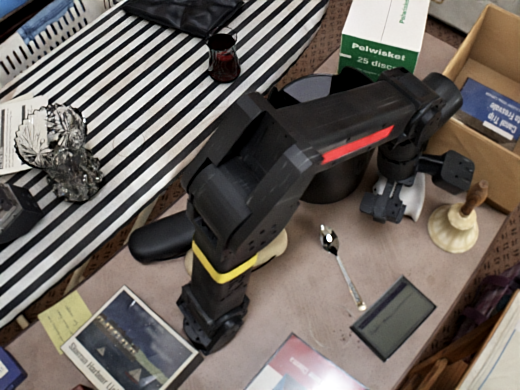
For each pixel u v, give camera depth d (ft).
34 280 2.224
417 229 2.394
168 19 3.299
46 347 2.139
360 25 2.635
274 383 1.917
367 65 2.692
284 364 1.974
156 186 2.582
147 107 2.928
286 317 2.168
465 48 2.760
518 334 1.918
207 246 1.505
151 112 2.899
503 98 2.815
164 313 2.238
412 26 2.588
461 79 3.013
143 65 3.162
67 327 2.208
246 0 3.490
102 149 2.746
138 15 3.412
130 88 3.042
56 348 2.134
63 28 6.532
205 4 3.326
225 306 1.747
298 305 2.203
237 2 3.364
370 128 1.509
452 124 2.288
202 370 2.025
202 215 1.392
